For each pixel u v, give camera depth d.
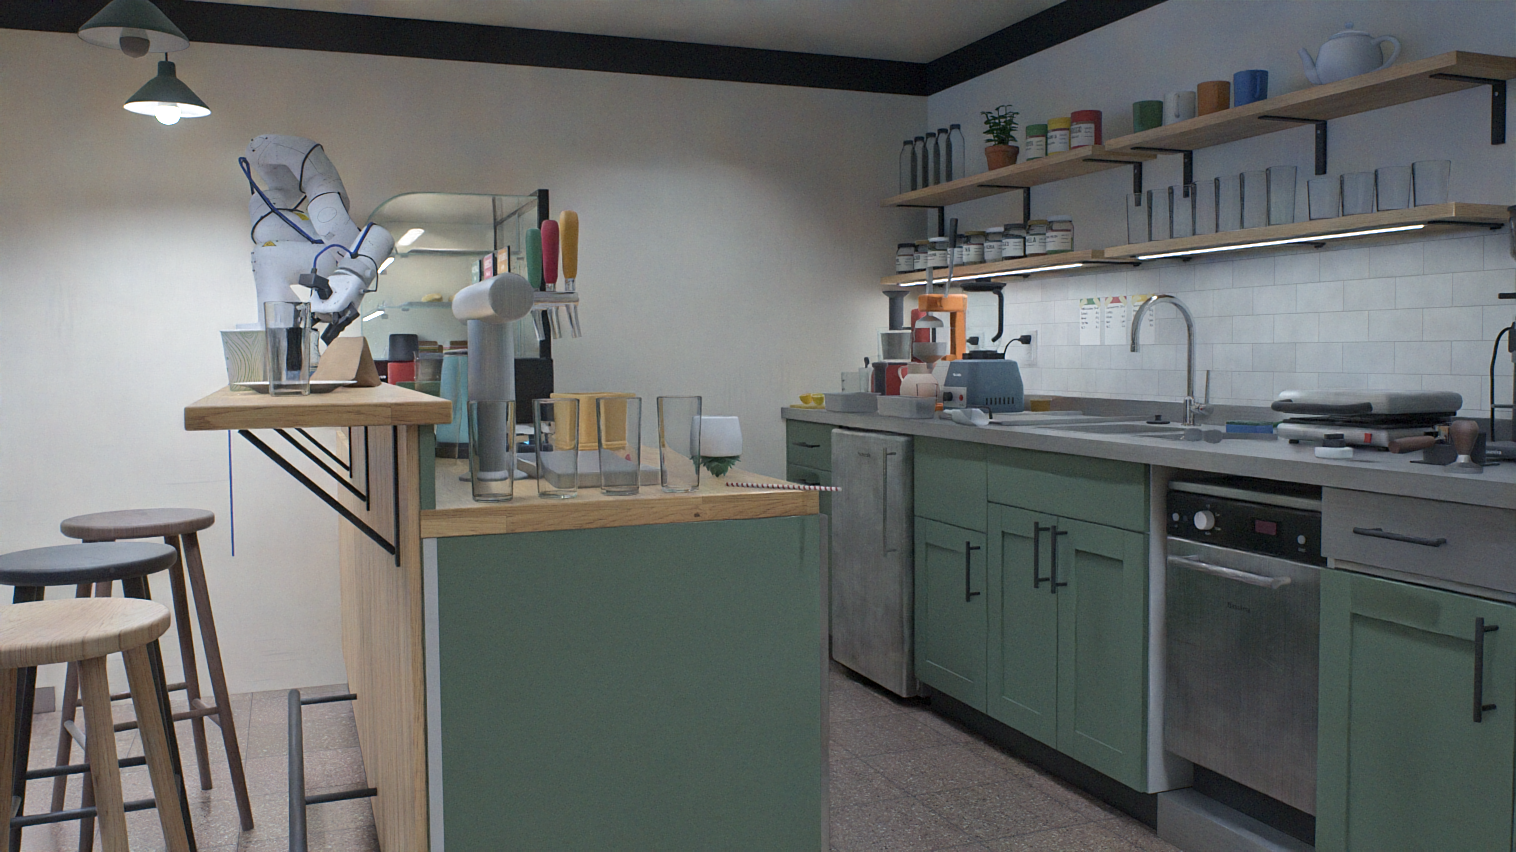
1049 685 3.091
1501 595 1.943
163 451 3.902
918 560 3.722
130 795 3.079
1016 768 3.239
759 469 4.650
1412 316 2.770
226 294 3.950
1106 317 3.809
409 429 1.664
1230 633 2.547
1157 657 2.762
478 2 3.936
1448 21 2.671
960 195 4.411
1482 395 2.610
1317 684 2.332
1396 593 2.108
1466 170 2.641
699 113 4.505
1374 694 2.165
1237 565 2.524
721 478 2.056
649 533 1.791
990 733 3.472
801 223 4.671
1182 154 3.482
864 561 3.992
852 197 4.744
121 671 3.883
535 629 1.736
